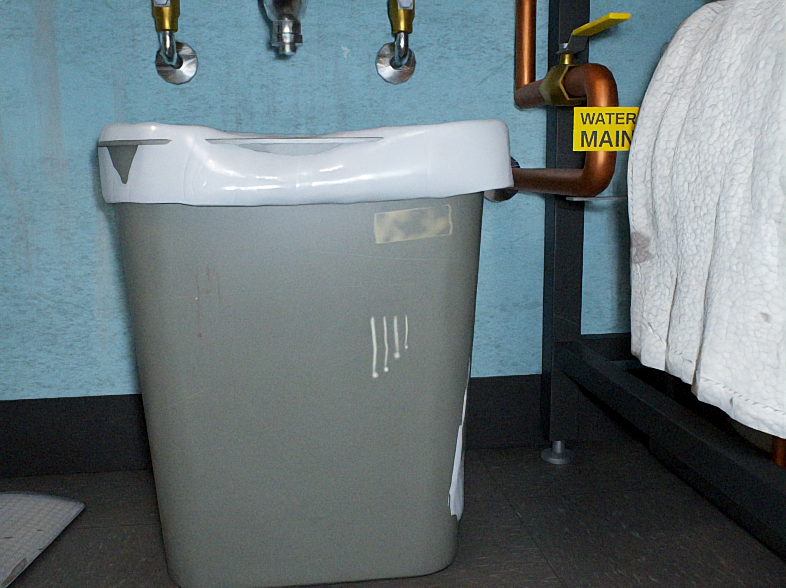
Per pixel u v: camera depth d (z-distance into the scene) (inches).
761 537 29.82
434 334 25.82
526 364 40.17
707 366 16.12
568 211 36.25
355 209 24.53
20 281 36.14
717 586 27.06
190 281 24.35
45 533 30.62
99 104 35.27
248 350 25.10
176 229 23.93
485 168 24.36
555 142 35.70
